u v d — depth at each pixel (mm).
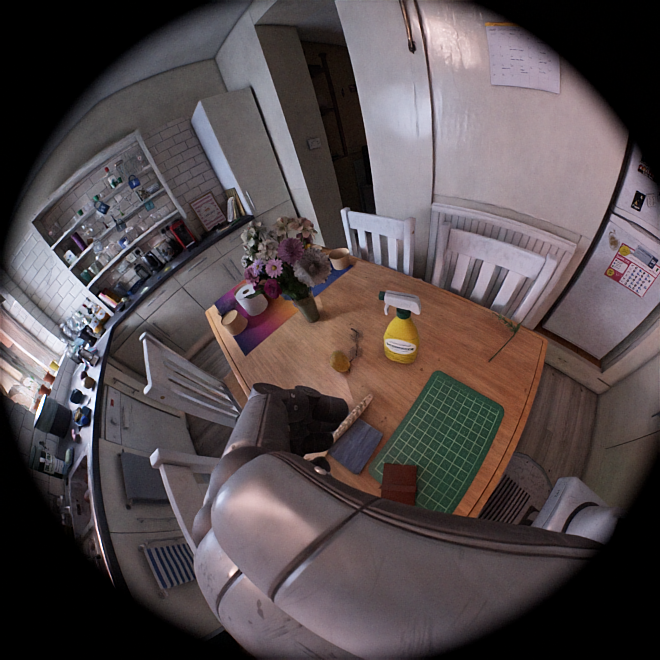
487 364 507
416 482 371
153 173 1145
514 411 402
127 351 1269
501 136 502
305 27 624
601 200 331
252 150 1357
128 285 1415
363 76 611
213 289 1741
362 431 470
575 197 426
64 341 892
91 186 746
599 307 600
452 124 606
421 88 533
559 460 641
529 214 648
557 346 904
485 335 567
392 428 470
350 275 927
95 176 732
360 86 670
